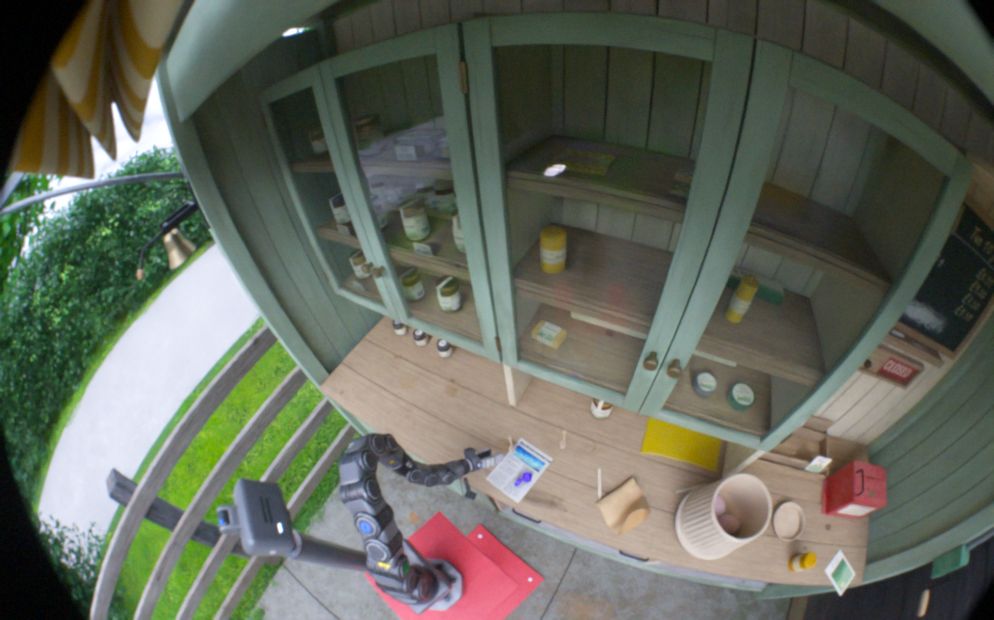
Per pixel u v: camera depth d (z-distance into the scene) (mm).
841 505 607
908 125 153
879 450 725
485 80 397
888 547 415
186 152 461
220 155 585
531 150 631
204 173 538
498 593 696
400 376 1202
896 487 533
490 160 491
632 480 878
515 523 1513
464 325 973
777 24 324
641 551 735
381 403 1116
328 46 705
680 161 597
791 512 712
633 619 1085
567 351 892
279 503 300
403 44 392
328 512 1489
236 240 704
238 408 1914
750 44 223
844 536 583
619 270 736
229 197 663
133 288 2898
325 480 1625
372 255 836
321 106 544
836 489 674
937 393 461
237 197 689
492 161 490
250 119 625
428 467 722
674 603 1112
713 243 416
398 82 768
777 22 321
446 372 1214
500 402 1118
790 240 372
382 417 1075
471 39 356
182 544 601
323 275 1103
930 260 215
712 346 569
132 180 343
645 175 530
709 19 390
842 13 234
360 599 1142
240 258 733
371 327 1431
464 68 389
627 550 744
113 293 2359
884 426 701
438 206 924
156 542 901
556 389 1148
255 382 2097
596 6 465
